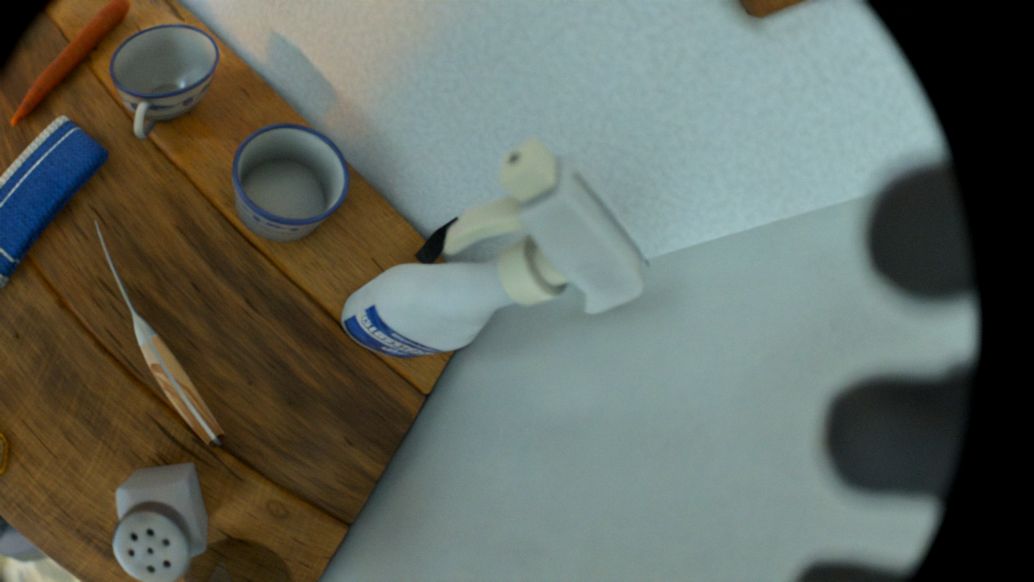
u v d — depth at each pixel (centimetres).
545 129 22.0
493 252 34.5
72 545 11.2
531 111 21.4
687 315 19.4
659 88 15.9
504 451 23.1
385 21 19.4
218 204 22.7
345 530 24.5
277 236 24.0
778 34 9.3
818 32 7.6
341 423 26.3
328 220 28.5
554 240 12.4
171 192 20.1
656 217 23.0
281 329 24.7
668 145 18.5
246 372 22.5
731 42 11.4
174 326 19.6
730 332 16.1
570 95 19.2
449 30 18.6
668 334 19.6
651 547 11.9
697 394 15.5
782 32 9.0
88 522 12.6
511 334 33.6
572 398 22.2
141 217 18.5
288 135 23.1
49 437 12.2
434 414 33.2
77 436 13.7
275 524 21.3
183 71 19.2
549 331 29.5
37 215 11.9
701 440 13.7
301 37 22.5
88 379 15.0
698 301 19.3
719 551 9.6
